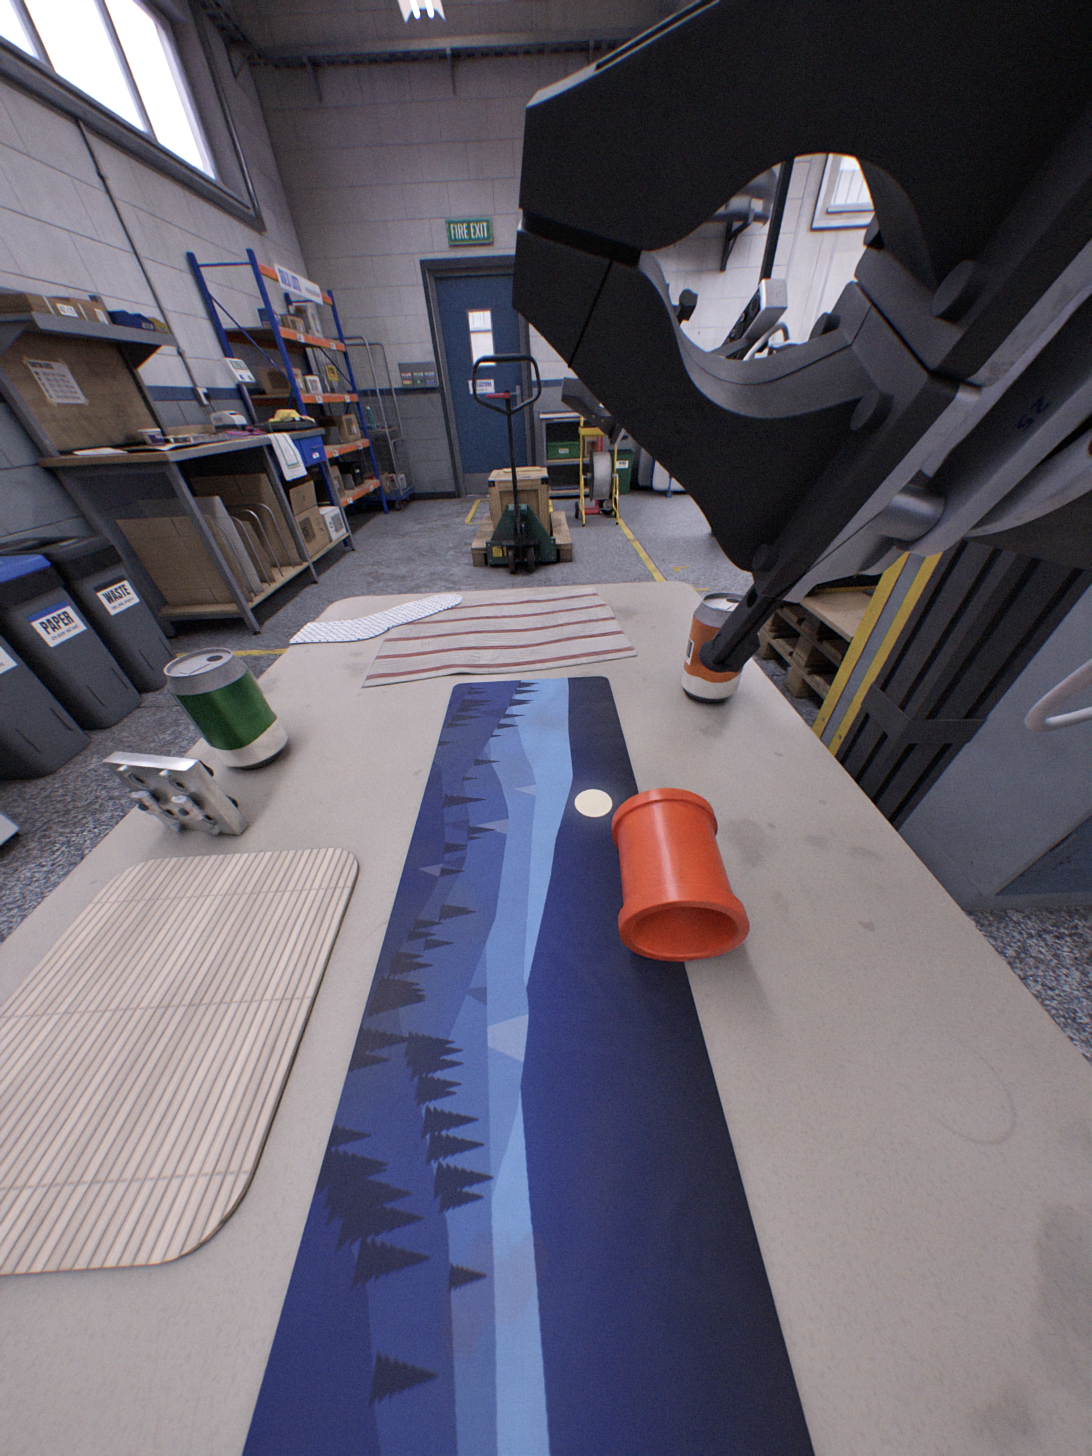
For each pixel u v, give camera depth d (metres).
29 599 1.540
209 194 3.025
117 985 0.278
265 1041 0.250
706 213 0.059
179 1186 0.204
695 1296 0.174
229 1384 0.165
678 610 0.721
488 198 4.123
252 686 0.410
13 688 1.494
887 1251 0.183
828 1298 0.174
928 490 0.082
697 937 0.275
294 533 2.984
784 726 0.466
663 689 0.533
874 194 0.069
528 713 0.499
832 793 0.387
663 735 0.462
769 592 0.099
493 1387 0.160
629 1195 0.197
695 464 0.086
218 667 0.380
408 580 3.191
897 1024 0.247
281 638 2.477
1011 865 0.924
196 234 2.947
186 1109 0.227
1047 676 0.840
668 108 0.053
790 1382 0.158
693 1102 0.221
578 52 3.603
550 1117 0.219
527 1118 0.219
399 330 4.697
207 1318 0.177
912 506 0.081
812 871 0.327
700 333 4.785
